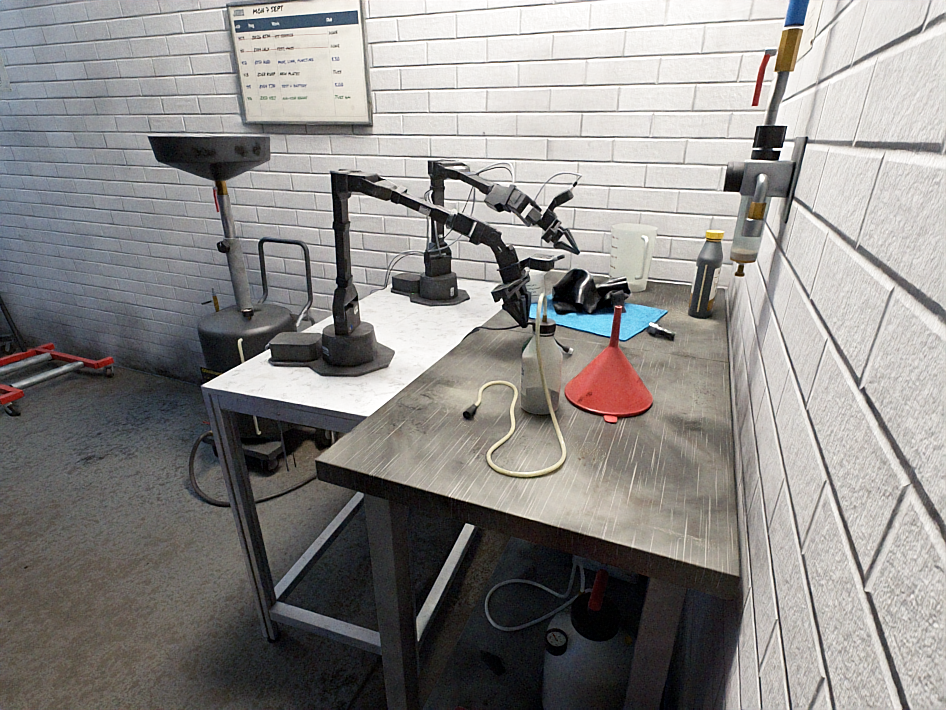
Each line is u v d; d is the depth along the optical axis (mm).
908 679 229
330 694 1361
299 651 1473
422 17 1748
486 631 1311
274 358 1255
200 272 2628
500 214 1911
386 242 2143
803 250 617
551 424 891
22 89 2606
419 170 1965
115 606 1607
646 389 963
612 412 913
